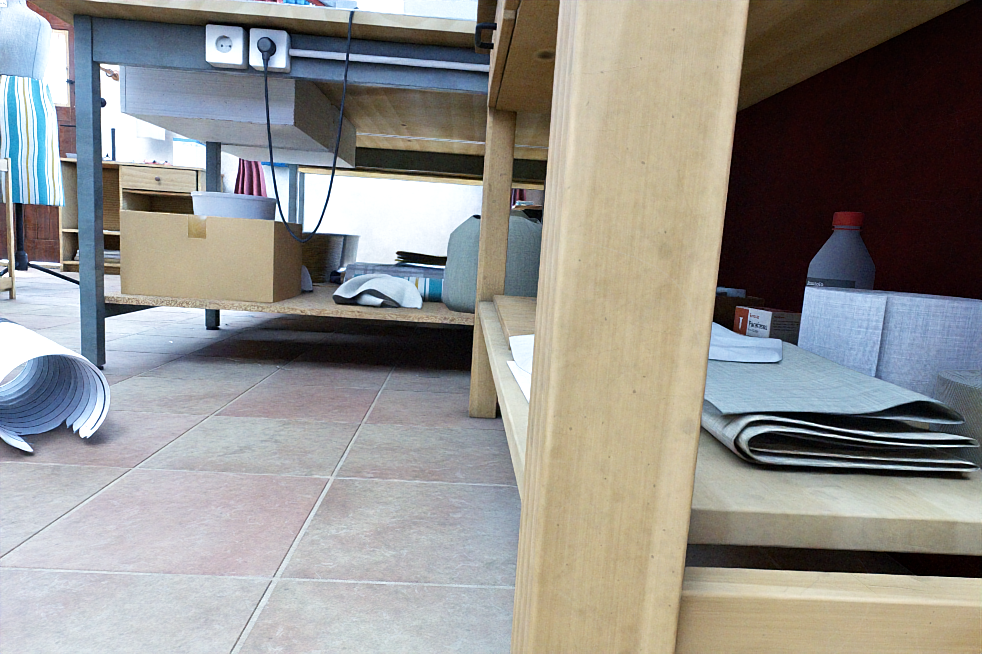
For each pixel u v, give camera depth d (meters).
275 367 1.780
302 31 1.490
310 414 1.340
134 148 4.743
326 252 2.496
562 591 0.247
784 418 0.379
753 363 0.521
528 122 2.389
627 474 0.241
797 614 0.272
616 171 0.225
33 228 4.962
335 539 0.796
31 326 2.174
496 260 1.352
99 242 1.566
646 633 0.251
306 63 1.515
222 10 1.393
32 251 4.979
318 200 4.855
